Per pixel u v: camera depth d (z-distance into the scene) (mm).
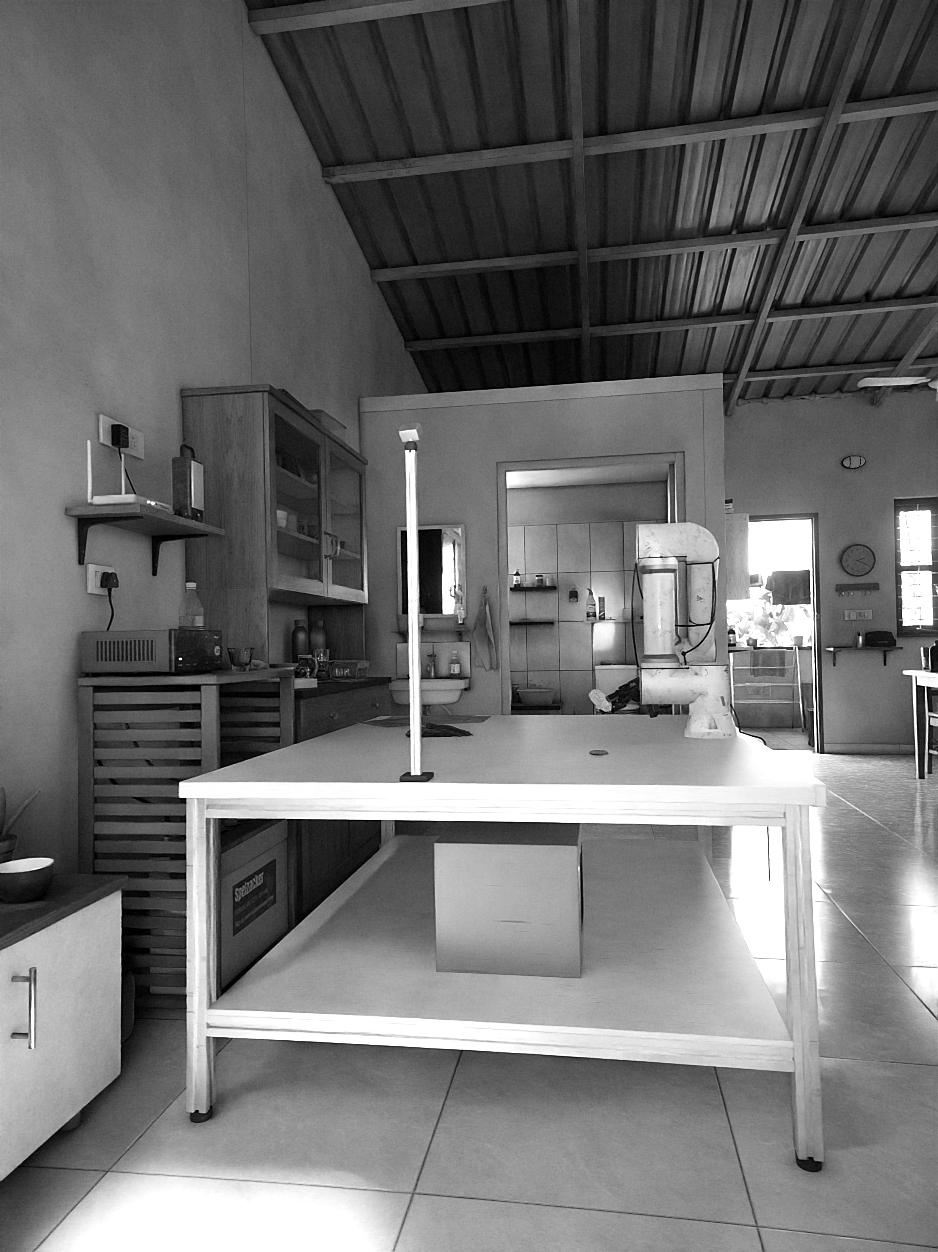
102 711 2218
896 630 7016
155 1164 1612
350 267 4919
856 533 7074
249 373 3465
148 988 2248
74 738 2283
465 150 4344
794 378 6902
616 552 7377
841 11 3610
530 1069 1921
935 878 3398
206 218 3129
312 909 3068
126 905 2199
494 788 1644
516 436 4869
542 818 1638
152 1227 1442
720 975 1864
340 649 4001
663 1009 1697
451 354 6500
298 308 4050
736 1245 1372
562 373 6749
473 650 4894
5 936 1462
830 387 7008
